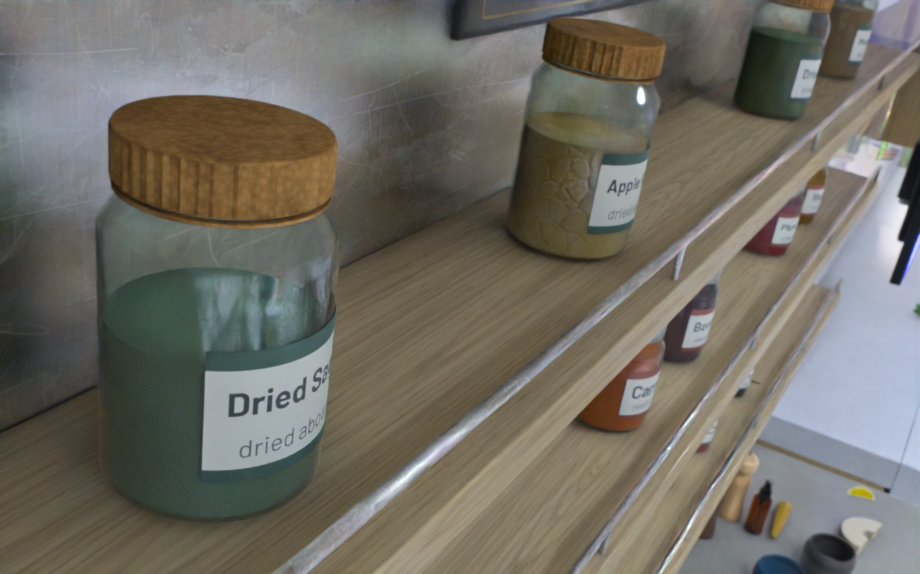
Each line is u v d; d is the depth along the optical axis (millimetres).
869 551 2183
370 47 631
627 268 772
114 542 417
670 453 1050
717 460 1557
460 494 486
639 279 669
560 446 1028
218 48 512
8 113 415
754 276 1535
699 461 1546
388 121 680
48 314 471
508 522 904
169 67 486
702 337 1226
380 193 703
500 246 770
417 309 652
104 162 470
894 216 4419
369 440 512
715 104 1324
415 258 724
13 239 439
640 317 697
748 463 2131
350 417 528
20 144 426
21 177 432
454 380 580
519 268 738
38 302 464
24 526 417
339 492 471
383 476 487
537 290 709
